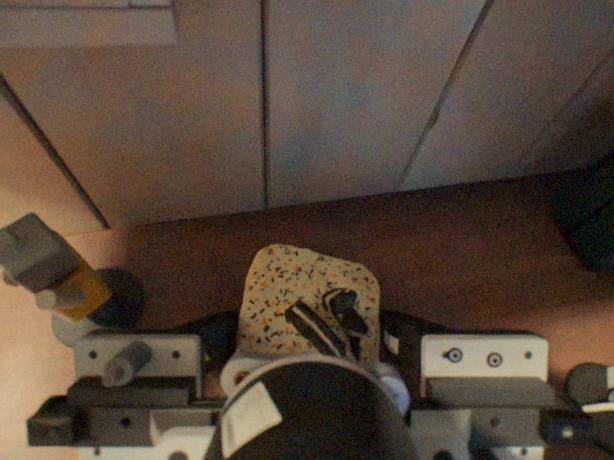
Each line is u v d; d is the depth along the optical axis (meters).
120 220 0.241
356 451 0.060
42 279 0.148
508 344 0.119
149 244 0.240
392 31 0.170
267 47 0.162
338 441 0.061
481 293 0.246
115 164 0.199
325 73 0.180
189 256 0.238
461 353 0.118
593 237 0.257
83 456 0.121
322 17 0.156
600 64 0.224
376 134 0.229
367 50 0.175
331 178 0.257
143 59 0.153
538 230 0.284
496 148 0.274
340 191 0.274
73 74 0.151
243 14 0.147
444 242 0.267
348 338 0.176
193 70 0.163
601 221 0.250
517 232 0.280
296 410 0.070
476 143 0.262
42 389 0.187
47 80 0.151
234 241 0.248
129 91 0.164
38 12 0.114
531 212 0.293
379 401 0.082
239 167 0.225
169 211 0.245
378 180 0.274
